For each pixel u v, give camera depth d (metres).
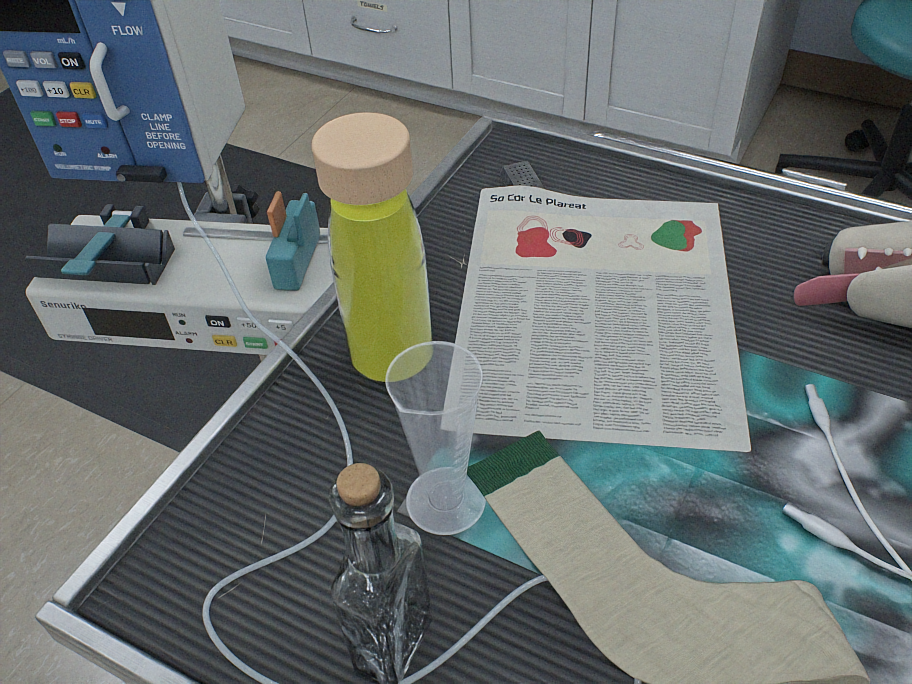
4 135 2.486
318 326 0.702
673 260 0.739
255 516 0.581
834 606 0.520
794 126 2.382
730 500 0.574
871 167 2.045
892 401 0.625
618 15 2.004
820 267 0.727
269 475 0.603
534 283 0.725
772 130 2.373
